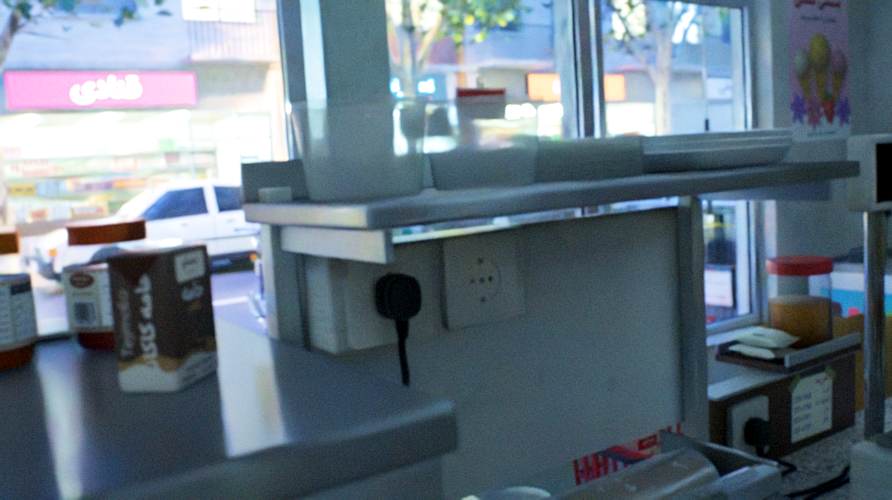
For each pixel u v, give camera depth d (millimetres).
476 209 594
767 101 3531
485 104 2550
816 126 3712
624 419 1026
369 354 812
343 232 623
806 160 3681
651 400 1053
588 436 991
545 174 923
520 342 922
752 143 870
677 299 1072
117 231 587
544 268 937
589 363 986
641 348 1037
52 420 433
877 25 3880
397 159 812
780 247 3598
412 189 820
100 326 583
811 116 3685
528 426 936
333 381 481
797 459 1217
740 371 3477
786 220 3614
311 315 733
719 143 836
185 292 486
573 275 963
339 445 387
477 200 594
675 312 1071
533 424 940
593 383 992
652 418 1056
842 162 871
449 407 424
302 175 755
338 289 702
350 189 784
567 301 960
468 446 888
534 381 937
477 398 892
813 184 908
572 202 647
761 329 1280
